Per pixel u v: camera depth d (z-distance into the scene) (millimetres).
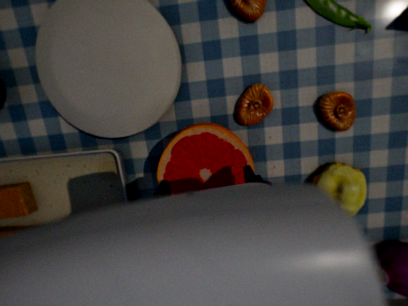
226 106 316
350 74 299
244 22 291
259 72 304
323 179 310
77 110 294
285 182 336
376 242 351
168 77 286
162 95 291
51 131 335
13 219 366
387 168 324
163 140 330
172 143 266
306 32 290
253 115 304
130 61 276
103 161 336
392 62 293
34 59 313
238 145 270
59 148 340
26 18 302
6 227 364
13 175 348
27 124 334
